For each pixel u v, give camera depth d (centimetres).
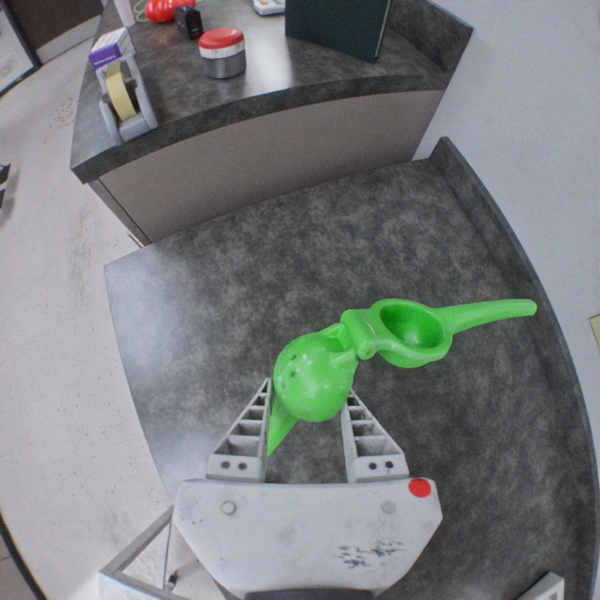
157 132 31.1
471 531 33.2
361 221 46.5
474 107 36.9
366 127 45.1
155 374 38.8
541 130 27.7
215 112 32.2
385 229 46.3
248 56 35.0
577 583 25.5
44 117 155.1
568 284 33.3
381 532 9.5
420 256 45.2
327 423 38.0
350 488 11.5
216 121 33.6
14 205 130.9
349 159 52.5
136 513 92.5
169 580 79.4
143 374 38.7
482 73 31.5
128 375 38.6
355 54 35.2
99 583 35.8
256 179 48.4
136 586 38.0
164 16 37.7
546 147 28.3
